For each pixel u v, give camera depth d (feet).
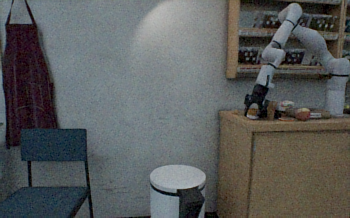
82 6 4.326
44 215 3.270
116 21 4.443
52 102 4.468
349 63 3.863
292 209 3.744
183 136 4.983
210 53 4.755
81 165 4.833
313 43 3.877
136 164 4.967
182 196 3.233
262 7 4.667
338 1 4.409
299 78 5.072
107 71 4.580
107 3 4.369
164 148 4.979
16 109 4.355
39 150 4.162
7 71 4.250
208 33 4.682
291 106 4.448
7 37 4.127
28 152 4.154
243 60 4.593
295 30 3.963
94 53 4.494
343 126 3.539
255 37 4.754
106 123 4.748
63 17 4.319
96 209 5.034
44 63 4.288
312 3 4.772
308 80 5.105
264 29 4.303
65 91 4.549
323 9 4.821
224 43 4.753
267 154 3.520
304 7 4.767
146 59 4.628
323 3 4.404
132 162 4.949
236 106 5.009
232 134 4.286
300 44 4.891
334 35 4.502
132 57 4.590
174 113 4.877
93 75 4.561
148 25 4.524
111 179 4.959
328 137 3.598
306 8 4.775
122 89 4.672
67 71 4.491
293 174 3.634
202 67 4.784
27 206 3.502
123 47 4.539
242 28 4.253
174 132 4.945
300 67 4.513
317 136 3.571
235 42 4.304
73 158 4.188
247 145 3.640
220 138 4.998
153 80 4.713
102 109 4.692
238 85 4.936
